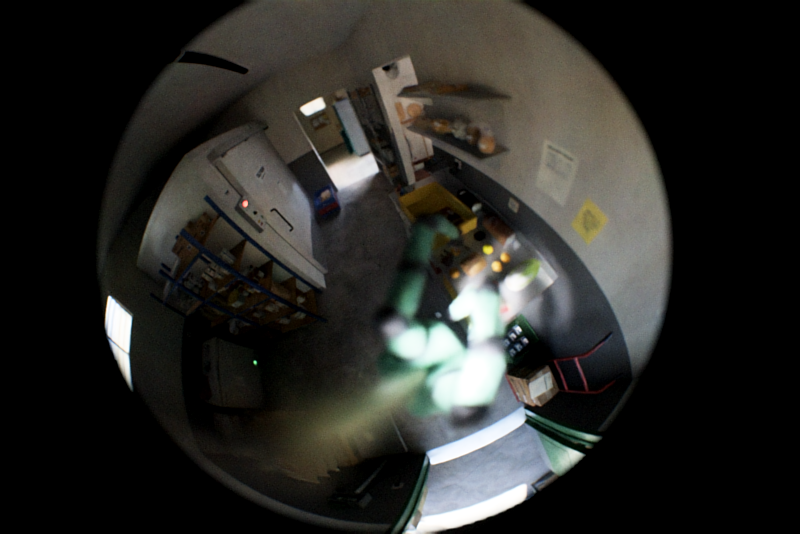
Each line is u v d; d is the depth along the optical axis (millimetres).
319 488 373
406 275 548
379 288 2226
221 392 1033
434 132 1089
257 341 2071
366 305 2141
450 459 787
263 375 1864
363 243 2754
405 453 964
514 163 802
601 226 376
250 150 1585
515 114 570
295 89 2018
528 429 667
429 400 454
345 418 83
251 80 1231
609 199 285
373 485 477
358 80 2195
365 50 1258
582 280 573
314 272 2362
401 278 548
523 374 924
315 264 2409
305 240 2327
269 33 401
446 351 552
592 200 389
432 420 1159
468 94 628
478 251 1159
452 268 1122
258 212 1494
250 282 1204
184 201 857
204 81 430
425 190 1555
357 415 96
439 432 1050
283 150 2808
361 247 2719
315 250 2518
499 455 610
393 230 2721
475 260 1042
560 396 600
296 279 2112
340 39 1255
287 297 1818
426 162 1544
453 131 955
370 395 141
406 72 2073
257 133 2059
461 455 785
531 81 334
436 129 1054
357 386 1575
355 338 1927
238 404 1130
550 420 424
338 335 2004
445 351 553
